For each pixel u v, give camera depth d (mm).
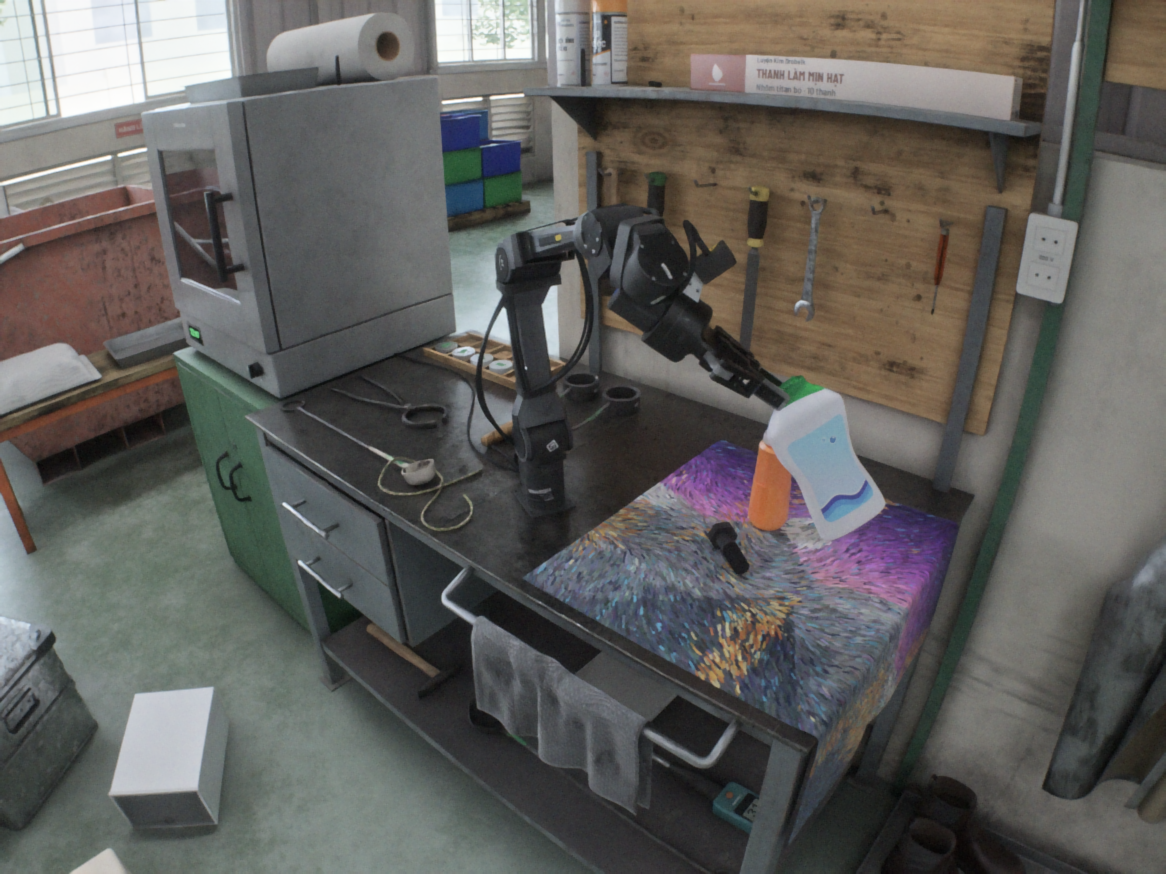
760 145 1240
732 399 1508
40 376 2289
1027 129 832
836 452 840
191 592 2233
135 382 2554
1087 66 836
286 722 1780
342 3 6547
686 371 1562
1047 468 1115
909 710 1476
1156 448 976
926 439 1252
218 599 2208
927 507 1191
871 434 1323
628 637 946
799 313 1315
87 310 2758
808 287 1239
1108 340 981
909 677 1401
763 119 1217
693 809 1387
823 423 828
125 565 2343
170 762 1476
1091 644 1077
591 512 1206
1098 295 969
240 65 5905
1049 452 1104
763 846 912
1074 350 1023
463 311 4656
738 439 1416
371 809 1558
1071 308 1005
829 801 1556
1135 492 1020
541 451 1155
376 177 1686
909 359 1204
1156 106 926
